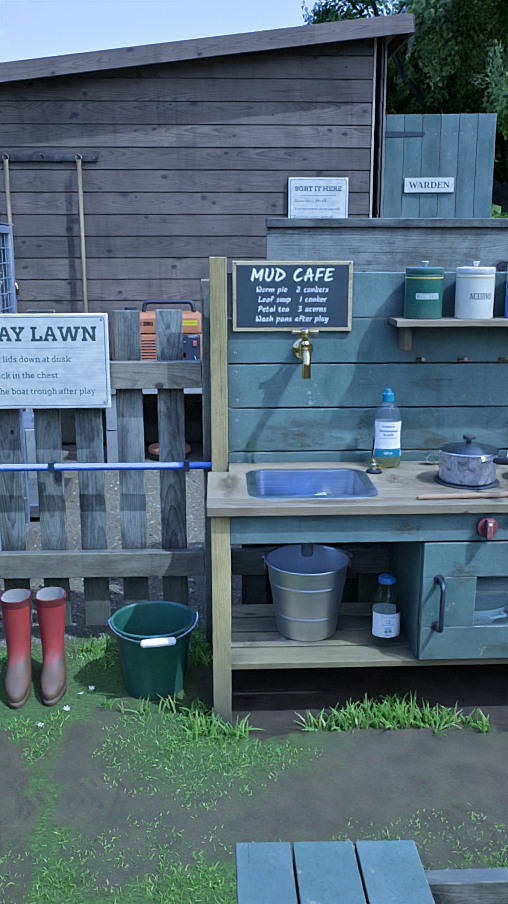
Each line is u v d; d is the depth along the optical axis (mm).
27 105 4659
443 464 2140
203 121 4714
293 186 4794
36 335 2303
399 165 5374
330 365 2310
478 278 2163
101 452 2440
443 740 2052
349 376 2319
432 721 2108
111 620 2244
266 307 2255
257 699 2240
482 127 5274
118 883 1590
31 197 4772
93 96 4661
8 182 4687
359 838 1711
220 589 2027
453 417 2358
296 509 1968
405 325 2175
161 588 2971
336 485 2278
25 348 2310
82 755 1993
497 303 2289
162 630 2371
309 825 1750
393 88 15645
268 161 4779
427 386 2334
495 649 2092
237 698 2245
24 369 2323
